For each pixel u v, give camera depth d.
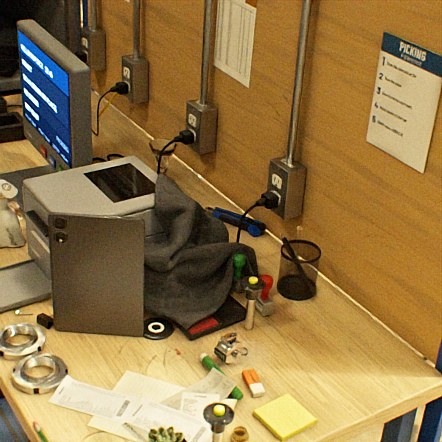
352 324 1.627
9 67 2.588
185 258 1.609
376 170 1.544
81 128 1.775
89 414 1.372
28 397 1.398
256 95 1.825
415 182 1.463
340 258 1.702
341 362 1.525
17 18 3.015
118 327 1.542
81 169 1.727
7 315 1.587
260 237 1.889
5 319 1.576
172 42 2.092
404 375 1.504
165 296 1.616
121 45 2.348
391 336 1.601
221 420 1.225
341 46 1.547
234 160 1.969
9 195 1.749
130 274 1.481
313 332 1.597
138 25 2.185
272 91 1.770
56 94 1.811
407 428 1.564
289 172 1.702
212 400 1.413
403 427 1.553
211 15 1.876
